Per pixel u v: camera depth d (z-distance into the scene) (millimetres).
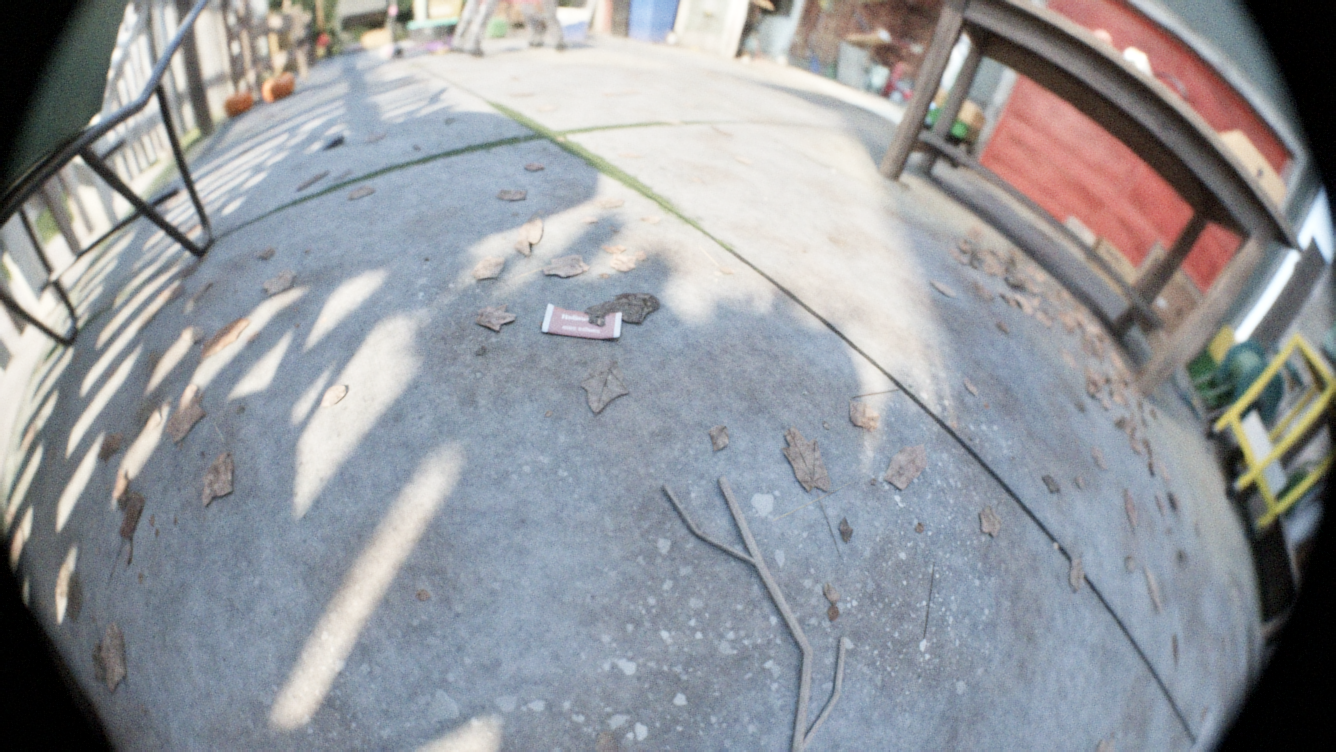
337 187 585
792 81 3275
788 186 857
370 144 749
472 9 1871
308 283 402
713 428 365
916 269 704
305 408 291
